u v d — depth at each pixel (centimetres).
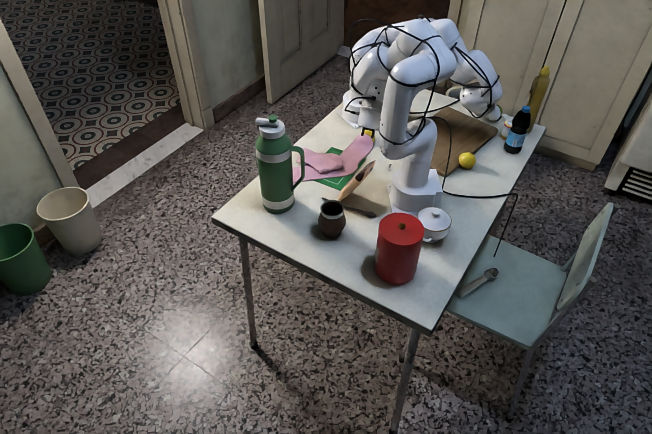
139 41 387.6
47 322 204.7
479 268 168.5
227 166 277.8
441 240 136.0
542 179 270.9
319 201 147.0
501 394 183.4
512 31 250.2
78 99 327.0
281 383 186.1
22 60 364.8
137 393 183.1
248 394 183.0
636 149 230.5
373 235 137.2
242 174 272.9
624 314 208.6
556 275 166.4
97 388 184.4
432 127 127.3
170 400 181.2
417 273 127.7
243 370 189.8
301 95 331.7
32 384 185.4
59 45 382.2
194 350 195.8
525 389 184.8
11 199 213.1
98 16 420.6
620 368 191.0
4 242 212.4
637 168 236.2
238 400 181.3
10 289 211.9
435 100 187.1
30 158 213.1
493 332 152.0
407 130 124.5
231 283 219.4
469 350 196.3
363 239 136.1
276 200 139.1
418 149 127.1
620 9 218.8
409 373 143.3
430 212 132.4
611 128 251.3
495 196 148.2
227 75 301.4
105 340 198.8
